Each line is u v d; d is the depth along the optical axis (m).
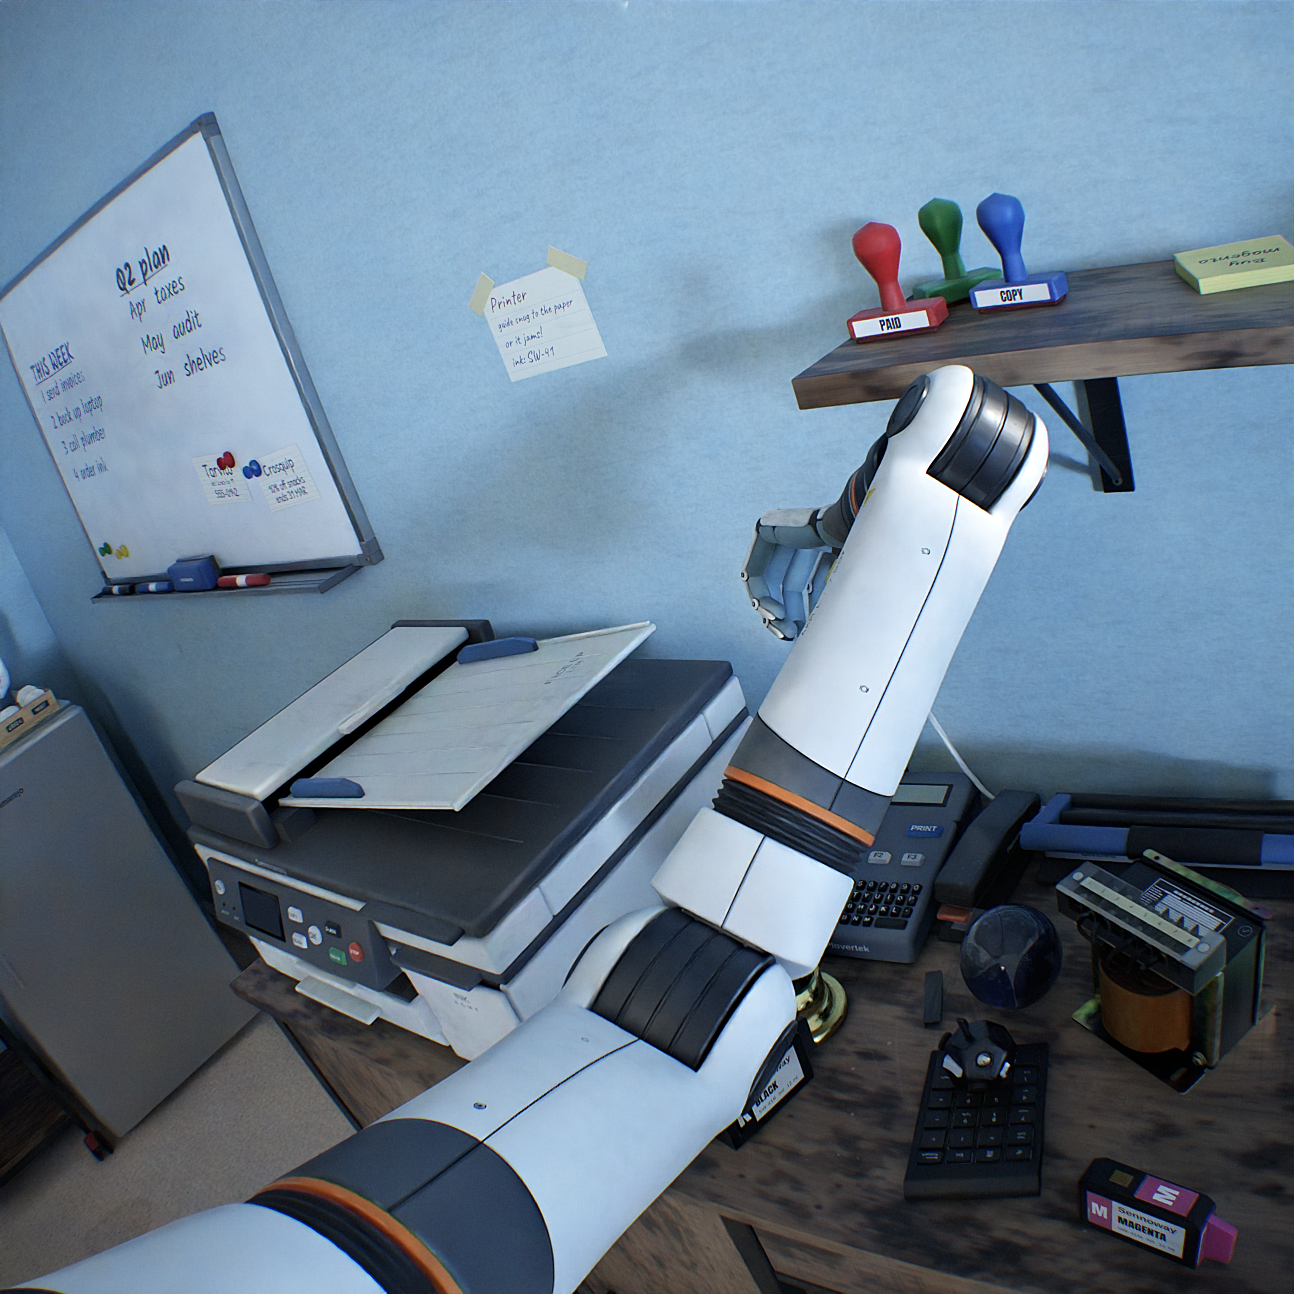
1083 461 0.745
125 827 1.884
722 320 0.862
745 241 0.811
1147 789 0.848
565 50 0.802
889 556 0.472
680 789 0.868
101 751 1.850
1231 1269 0.447
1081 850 0.729
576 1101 0.328
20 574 2.173
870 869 0.846
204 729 1.929
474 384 1.059
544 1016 0.395
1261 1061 0.566
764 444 0.903
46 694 1.805
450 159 0.927
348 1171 0.263
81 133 1.238
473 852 0.771
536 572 1.149
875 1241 0.563
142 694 2.051
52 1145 1.878
